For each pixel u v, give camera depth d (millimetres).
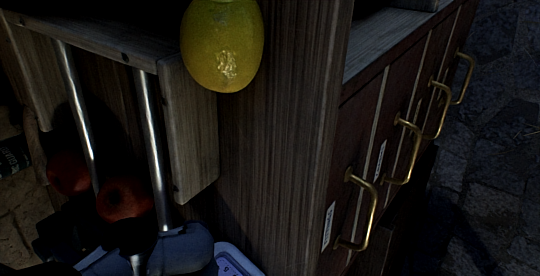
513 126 995
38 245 585
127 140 492
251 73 288
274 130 343
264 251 430
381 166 615
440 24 617
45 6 407
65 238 596
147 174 501
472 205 1144
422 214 1252
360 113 434
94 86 479
